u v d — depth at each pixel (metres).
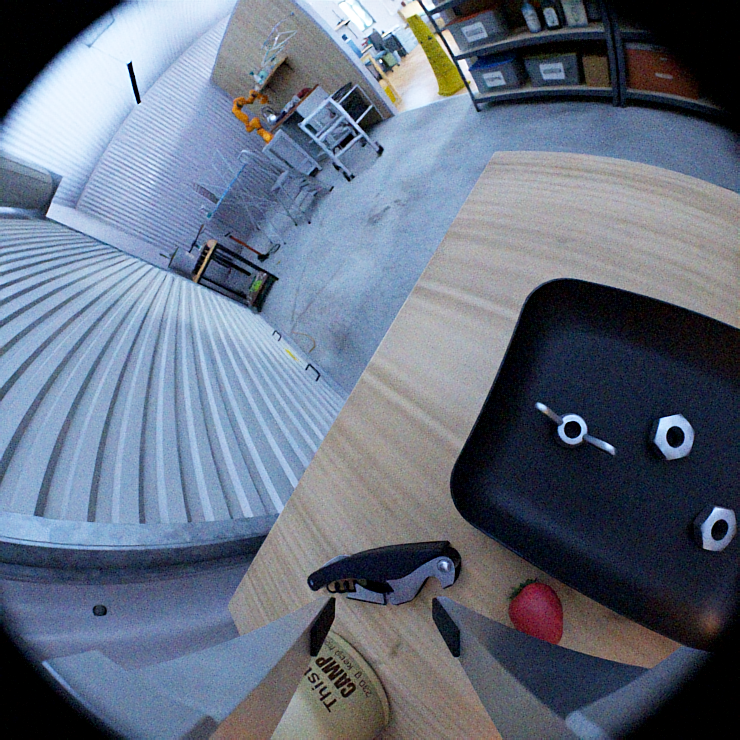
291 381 1.120
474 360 0.129
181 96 2.096
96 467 0.235
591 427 0.083
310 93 2.050
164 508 0.269
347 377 1.454
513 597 0.082
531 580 0.075
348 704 0.074
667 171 0.065
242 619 0.197
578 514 0.077
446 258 0.158
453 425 0.127
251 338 1.410
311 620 0.051
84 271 0.688
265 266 2.979
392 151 1.918
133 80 1.020
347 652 0.109
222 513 0.325
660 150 0.507
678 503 0.050
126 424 0.338
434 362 0.145
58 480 0.177
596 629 0.053
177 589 0.211
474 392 0.125
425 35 1.126
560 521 0.080
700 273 0.057
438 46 1.222
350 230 1.903
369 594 0.113
